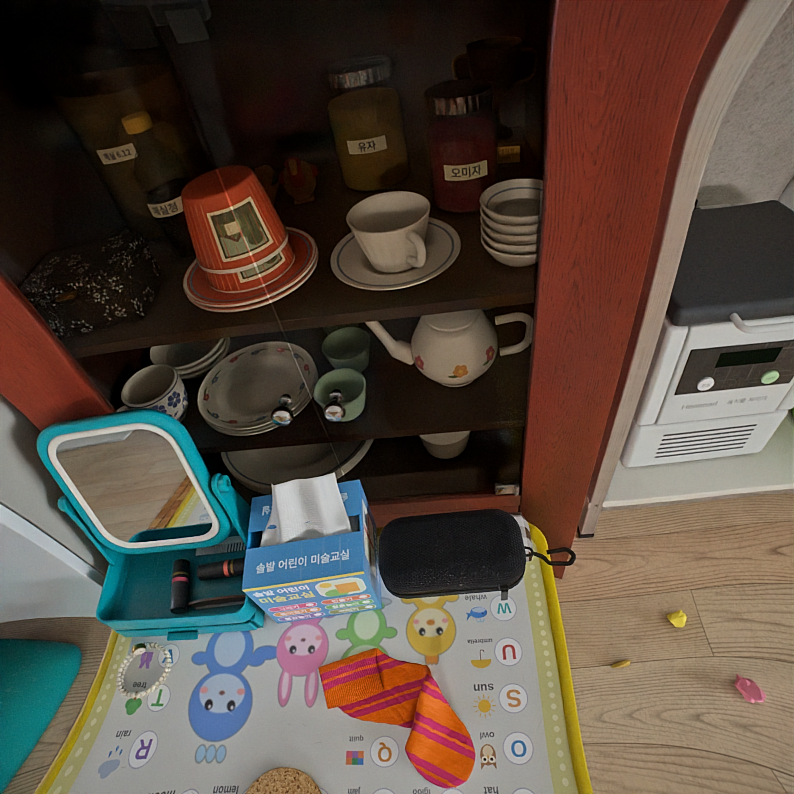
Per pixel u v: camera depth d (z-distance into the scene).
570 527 0.722
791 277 0.584
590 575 0.863
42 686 0.819
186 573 0.627
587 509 0.835
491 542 0.549
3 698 0.776
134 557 0.671
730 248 0.641
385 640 0.585
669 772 0.663
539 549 0.629
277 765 0.508
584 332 0.453
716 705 0.702
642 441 0.772
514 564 0.531
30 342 0.477
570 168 0.348
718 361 0.635
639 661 0.755
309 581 0.528
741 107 0.746
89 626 0.931
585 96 0.307
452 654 0.563
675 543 0.873
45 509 0.575
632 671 0.747
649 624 0.789
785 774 0.665
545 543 0.633
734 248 0.640
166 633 0.610
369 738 0.516
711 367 0.644
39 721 0.817
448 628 0.583
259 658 0.591
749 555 0.832
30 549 0.570
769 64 0.716
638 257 0.379
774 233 0.649
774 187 0.837
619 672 0.749
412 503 0.726
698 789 0.655
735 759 0.670
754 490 0.789
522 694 0.523
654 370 0.659
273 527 0.574
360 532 0.552
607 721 0.707
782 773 0.665
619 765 0.672
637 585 0.836
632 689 0.730
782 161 0.807
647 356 0.561
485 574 0.529
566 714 0.501
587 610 0.824
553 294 0.435
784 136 0.781
